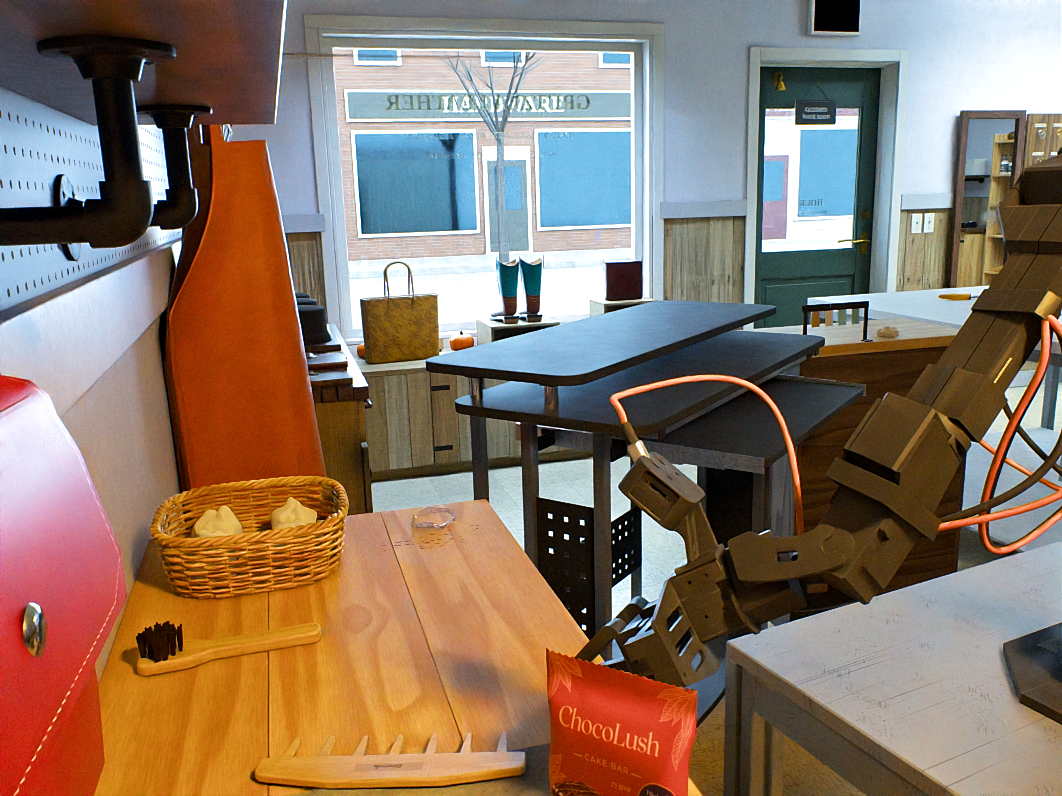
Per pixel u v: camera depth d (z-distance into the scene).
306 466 1.635
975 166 5.524
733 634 2.440
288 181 4.469
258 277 1.554
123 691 0.789
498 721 0.728
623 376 1.890
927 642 0.822
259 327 1.566
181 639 0.829
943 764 0.649
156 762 0.688
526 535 1.773
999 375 0.553
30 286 0.702
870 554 0.535
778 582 0.559
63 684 0.225
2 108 0.670
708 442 1.690
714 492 2.475
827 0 5.019
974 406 0.545
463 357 1.742
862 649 0.813
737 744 0.846
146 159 1.461
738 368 1.939
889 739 0.680
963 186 5.508
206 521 1.063
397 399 4.301
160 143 1.682
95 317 0.842
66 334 0.722
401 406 4.313
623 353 1.736
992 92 5.488
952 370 0.564
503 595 0.957
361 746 0.688
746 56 5.001
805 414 1.876
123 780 0.667
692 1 4.852
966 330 0.583
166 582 1.014
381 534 1.140
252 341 1.566
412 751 0.692
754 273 5.275
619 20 4.763
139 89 0.704
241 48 0.529
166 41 0.499
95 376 0.818
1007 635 0.830
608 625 0.577
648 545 3.500
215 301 1.531
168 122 0.836
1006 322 0.563
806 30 5.069
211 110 0.855
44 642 0.216
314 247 4.570
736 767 0.851
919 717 0.707
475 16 4.556
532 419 1.593
